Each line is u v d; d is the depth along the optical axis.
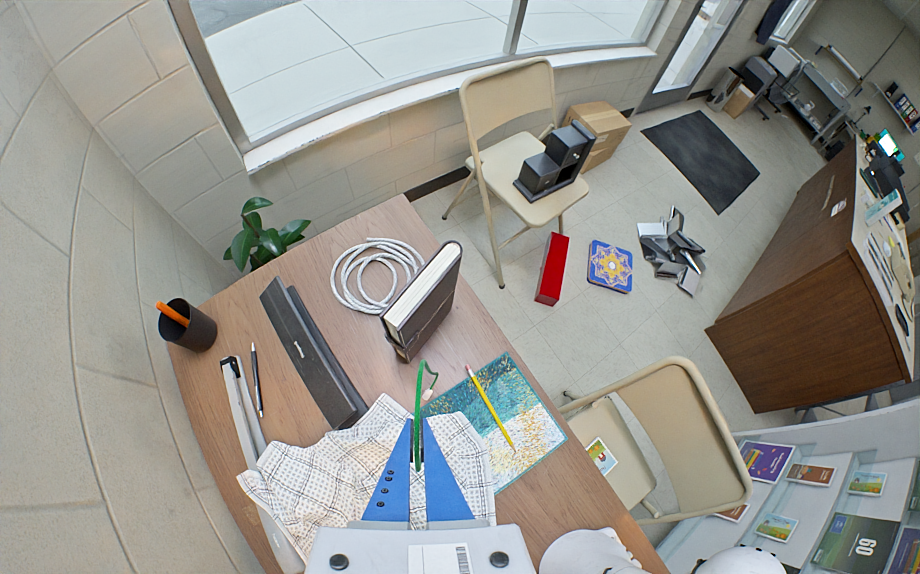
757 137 2.499
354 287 0.616
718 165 2.102
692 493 0.621
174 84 0.520
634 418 1.317
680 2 1.174
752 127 2.569
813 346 0.939
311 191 1.158
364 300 0.609
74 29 0.222
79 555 0.122
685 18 1.323
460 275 0.647
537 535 0.479
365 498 0.469
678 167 1.989
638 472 0.819
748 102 2.301
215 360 0.530
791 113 3.220
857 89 2.049
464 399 0.557
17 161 0.180
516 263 1.544
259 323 0.568
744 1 1.334
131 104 0.469
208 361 0.527
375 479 0.489
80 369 0.267
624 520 0.495
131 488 0.262
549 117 1.639
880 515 0.351
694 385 0.608
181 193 0.777
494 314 1.438
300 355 0.501
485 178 1.153
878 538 0.296
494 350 0.598
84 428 0.232
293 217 1.207
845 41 1.787
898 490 0.338
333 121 0.975
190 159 0.717
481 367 0.584
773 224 1.967
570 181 1.173
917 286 1.380
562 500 0.506
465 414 0.547
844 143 2.664
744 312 1.241
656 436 0.696
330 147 1.041
